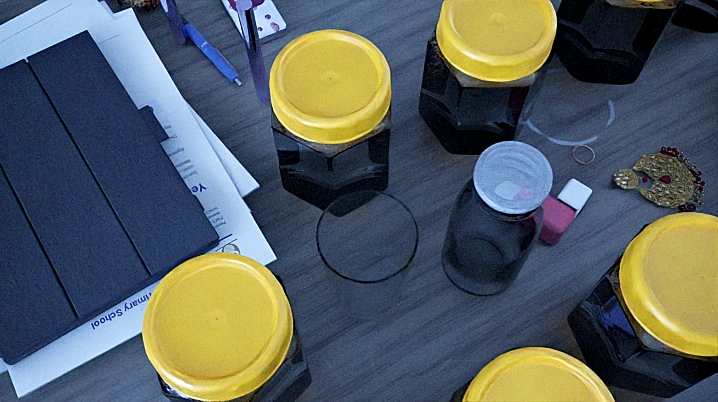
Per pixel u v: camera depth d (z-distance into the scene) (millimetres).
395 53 681
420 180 617
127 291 536
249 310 422
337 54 511
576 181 586
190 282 431
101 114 603
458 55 515
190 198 566
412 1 711
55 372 519
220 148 610
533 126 642
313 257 584
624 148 631
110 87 616
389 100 510
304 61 508
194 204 564
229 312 422
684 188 608
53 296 529
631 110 650
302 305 565
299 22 699
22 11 706
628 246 458
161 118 621
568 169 622
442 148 632
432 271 578
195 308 423
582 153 629
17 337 515
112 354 548
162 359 405
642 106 652
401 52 682
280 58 503
